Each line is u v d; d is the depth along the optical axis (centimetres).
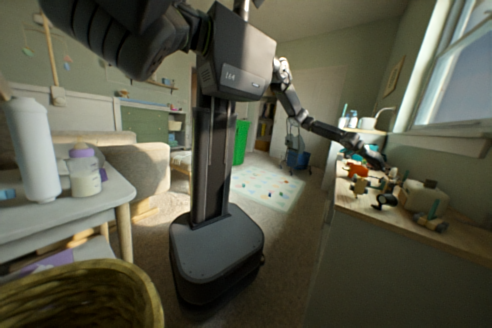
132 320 27.7
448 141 60.0
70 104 110.6
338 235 44.0
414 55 123.5
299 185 200.9
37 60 169.3
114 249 81.6
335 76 269.5
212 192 74.4
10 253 28.5
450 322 32.6
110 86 225.6
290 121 83.1
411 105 119.6
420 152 79.7
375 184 64.6
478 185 45.3
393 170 59.8
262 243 68.7
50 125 105.0
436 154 67.0
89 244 64.6
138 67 16.1
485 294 29.3
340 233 43.6
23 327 25.1
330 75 273.9
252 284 72.0
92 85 209.7
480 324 30.2
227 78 45.8
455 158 56.2
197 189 69.2
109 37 14.0
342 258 44.1
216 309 56.8
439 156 64.9
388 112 154.6
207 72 46.6
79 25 13.2
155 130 250.8
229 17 41.0
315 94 289.2
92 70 206.6
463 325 31.5
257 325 57.6
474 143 48.6
